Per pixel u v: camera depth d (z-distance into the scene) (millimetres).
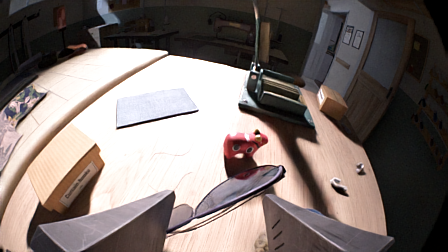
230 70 521
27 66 440
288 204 75
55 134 203
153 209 67
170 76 429
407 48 404
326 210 168
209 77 451
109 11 1873
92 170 164
